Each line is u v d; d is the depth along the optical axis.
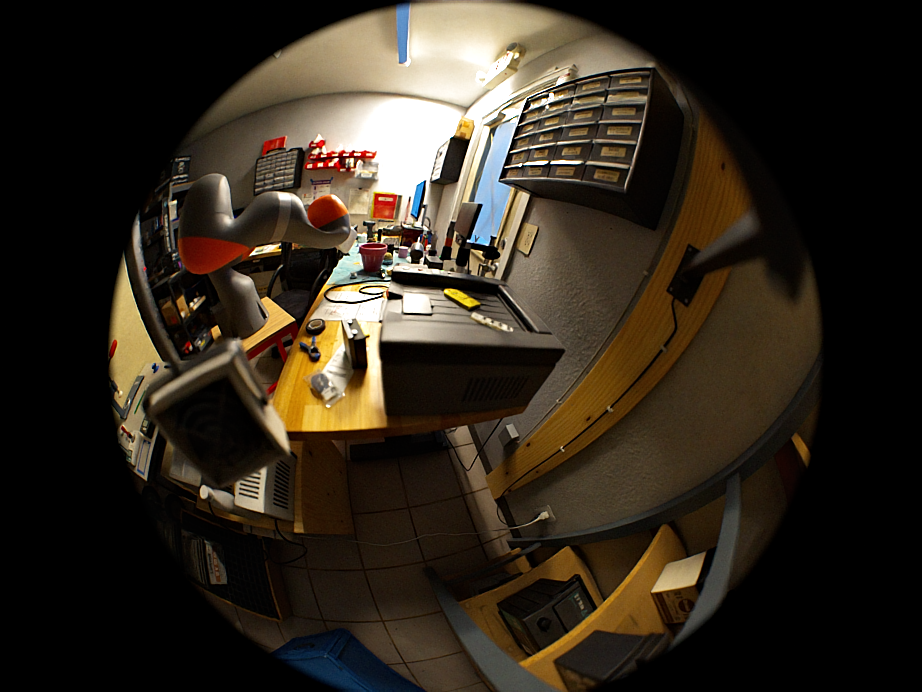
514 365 0.344
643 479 0.303
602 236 0.398
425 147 1.264
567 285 0.541
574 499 0.493
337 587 0.358
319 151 0.862
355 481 0.827
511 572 0.552
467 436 1.235
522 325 0.429
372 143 1.060
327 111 0.574
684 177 0.132
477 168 1.010
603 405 0.429
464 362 0.306
